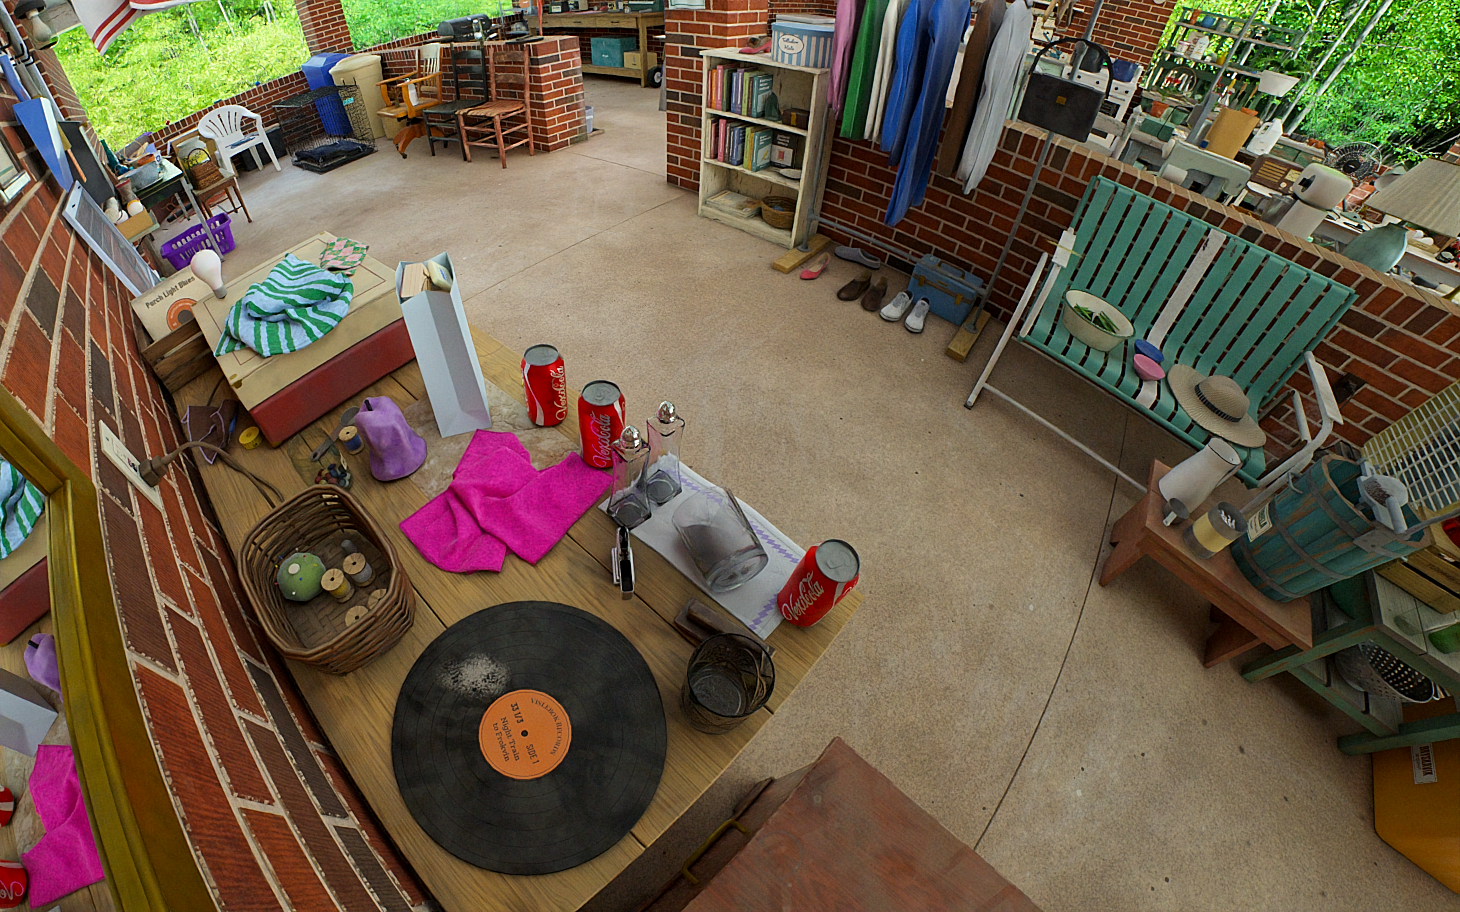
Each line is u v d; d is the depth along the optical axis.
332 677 0.600
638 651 0.578
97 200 1.258
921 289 2.027
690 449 1.708
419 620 0.638
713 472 1.639
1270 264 0.858
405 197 3.496
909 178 1.632
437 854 0.463
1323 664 0.683
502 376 0.904
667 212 2.834
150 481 0.550
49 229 0.679
